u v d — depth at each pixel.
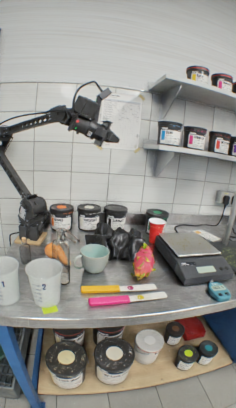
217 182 1.210
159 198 1.179
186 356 0.936
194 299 0.584
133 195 1.148
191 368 0.954
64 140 0.997
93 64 0.894
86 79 0.915
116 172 1.092
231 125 1.103
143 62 0.923
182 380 1.014
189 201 1.217
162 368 0.966
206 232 1.138
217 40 0.916
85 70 0.899
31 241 0.848
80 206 1.049
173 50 0.917
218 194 1.209
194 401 0.856
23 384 0.643
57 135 0.984
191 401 0.859
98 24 0.820
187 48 0.920
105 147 1.038
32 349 1.175
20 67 0.839
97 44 0.860
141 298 0.574
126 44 0.879
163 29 0.868
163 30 0.870
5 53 0.797
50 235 0.954
